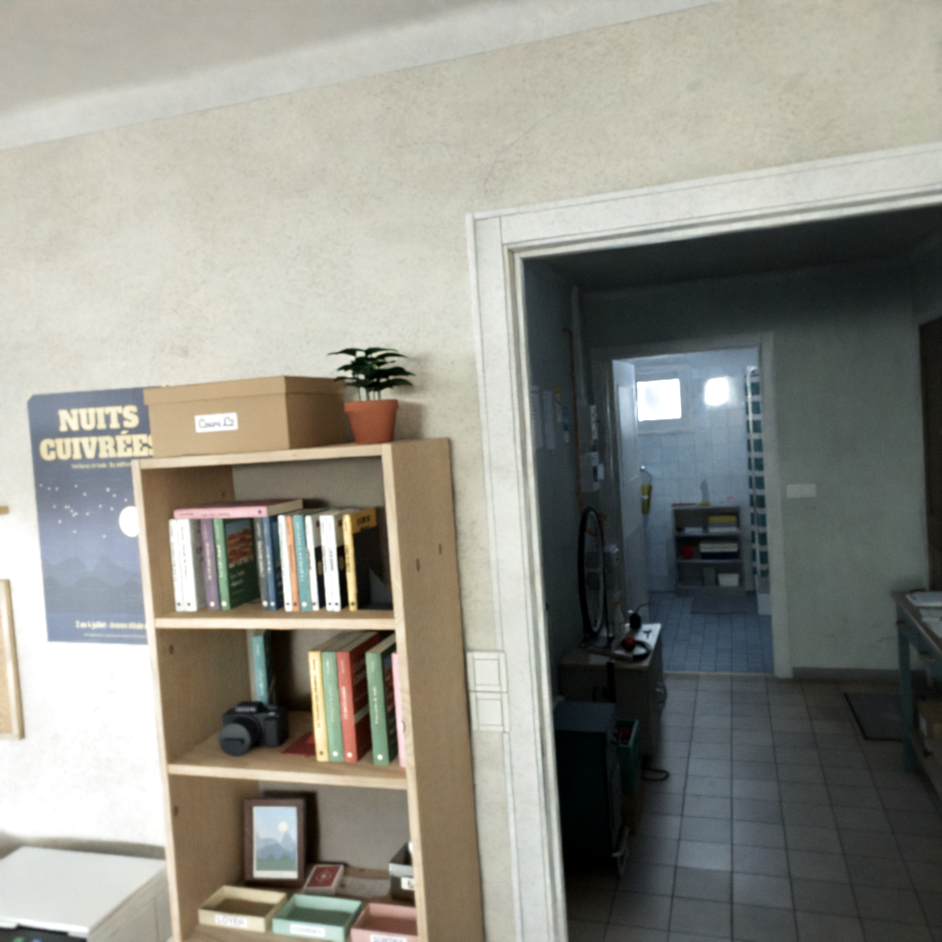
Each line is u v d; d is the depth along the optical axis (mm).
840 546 5046
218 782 1741
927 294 4468
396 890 1681
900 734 4213
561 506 4454
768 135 1481
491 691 1699
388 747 1515
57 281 1958
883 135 1428
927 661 3212
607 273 4728
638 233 1580
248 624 1515
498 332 1641
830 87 1446
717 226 1557
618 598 4582
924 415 4680
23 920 1681
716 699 4893
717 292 5146
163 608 1602
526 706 1682
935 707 3655
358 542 1529
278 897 1694
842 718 4488
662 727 4524
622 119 1552
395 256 1705
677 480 7735
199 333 1856
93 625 2000
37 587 2043
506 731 1687
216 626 1536
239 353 1829
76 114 1895
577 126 1577
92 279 1929
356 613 1493
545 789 1710
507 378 1643
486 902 1751
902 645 3770
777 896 2936
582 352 5333
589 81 1565
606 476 5422
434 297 1687
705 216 1514
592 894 3018
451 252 1669
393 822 1789
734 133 1497
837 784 3739
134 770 1997
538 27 1582
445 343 1687
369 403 1516
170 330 1877
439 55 1643
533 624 1684
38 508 2023
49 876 1840
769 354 5073
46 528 2021
